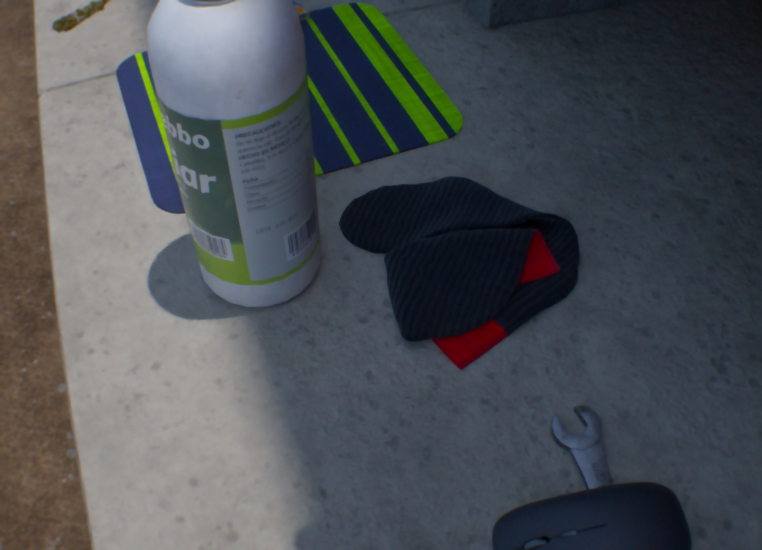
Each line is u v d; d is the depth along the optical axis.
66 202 0.594
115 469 0.450
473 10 0.767
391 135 0.647
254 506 0.439
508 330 0.518
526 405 0.486
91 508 0.433
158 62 0.391
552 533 0.407
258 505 0.439
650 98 0.693
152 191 0.600
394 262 0.539
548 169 0.627
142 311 0.527
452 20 0.768
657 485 0.426
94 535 0.422
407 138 0.644
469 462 0.460
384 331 0.521
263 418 0.476
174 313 0.527
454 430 0.474
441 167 0.625
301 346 0.512
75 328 0.516
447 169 0.624
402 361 0.506
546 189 0.612
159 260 0.557
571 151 0.642
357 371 0.500
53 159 0.627
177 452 0.459
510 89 0.695
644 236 0.581
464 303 0.522
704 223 0.592
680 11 0.798
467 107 0.676
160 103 0.416
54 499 1.001
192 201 0.461
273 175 0.443
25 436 1.061
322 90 0.685
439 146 0.642
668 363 0.507
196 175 0.438
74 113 0.667
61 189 0.604
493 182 0.615
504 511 0.440
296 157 0.450
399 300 0.521
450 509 0.440
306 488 0.447
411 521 0.435
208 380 0.493
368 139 0.643
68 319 0.521
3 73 1.629
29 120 1.519
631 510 0.408
